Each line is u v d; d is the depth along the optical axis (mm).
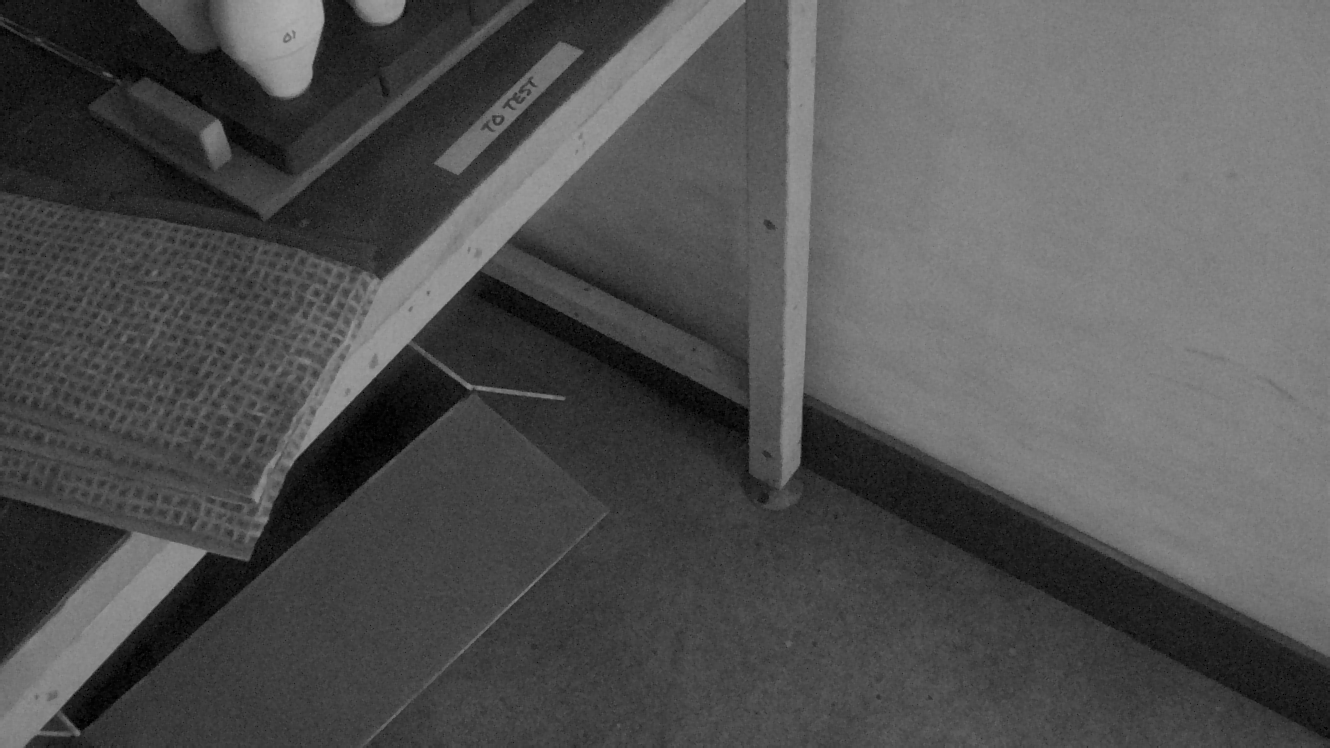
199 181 835
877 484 1546
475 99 870
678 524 1576
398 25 868
